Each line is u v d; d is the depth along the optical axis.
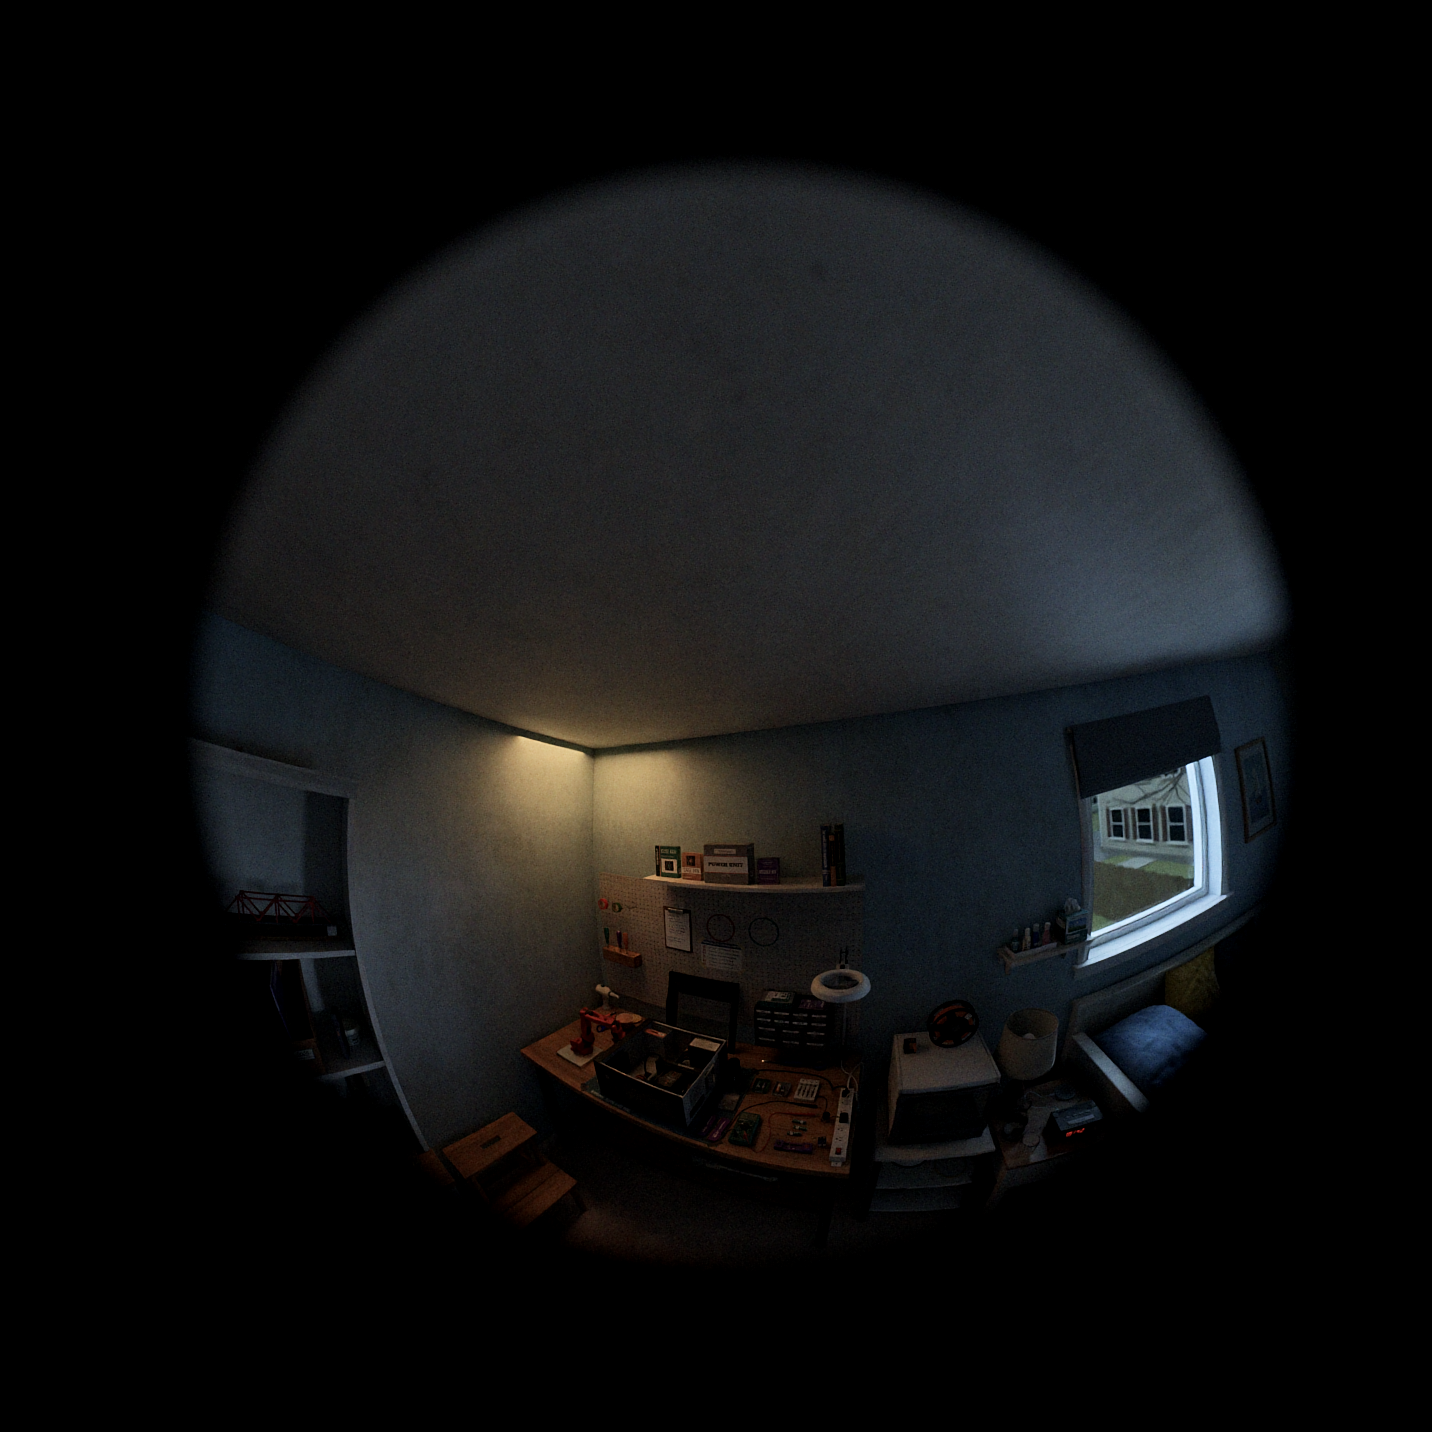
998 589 0.500
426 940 0.669
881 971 1.041
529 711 1.133
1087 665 0.811
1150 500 0.181
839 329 0.149
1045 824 0.952
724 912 1.331
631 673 0.866
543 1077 0.734
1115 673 0.866
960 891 1.029
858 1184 0.416
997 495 0.300
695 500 0.360
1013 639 0.686
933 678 0.965
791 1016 0.967
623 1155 0.611
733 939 1.280
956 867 1.066
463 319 0.078
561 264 0.069
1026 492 0.278
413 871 0.724
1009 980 0.801
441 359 0.102
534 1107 0.640
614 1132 0.685
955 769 1.176
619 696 1.032
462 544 0.344
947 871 1.076
